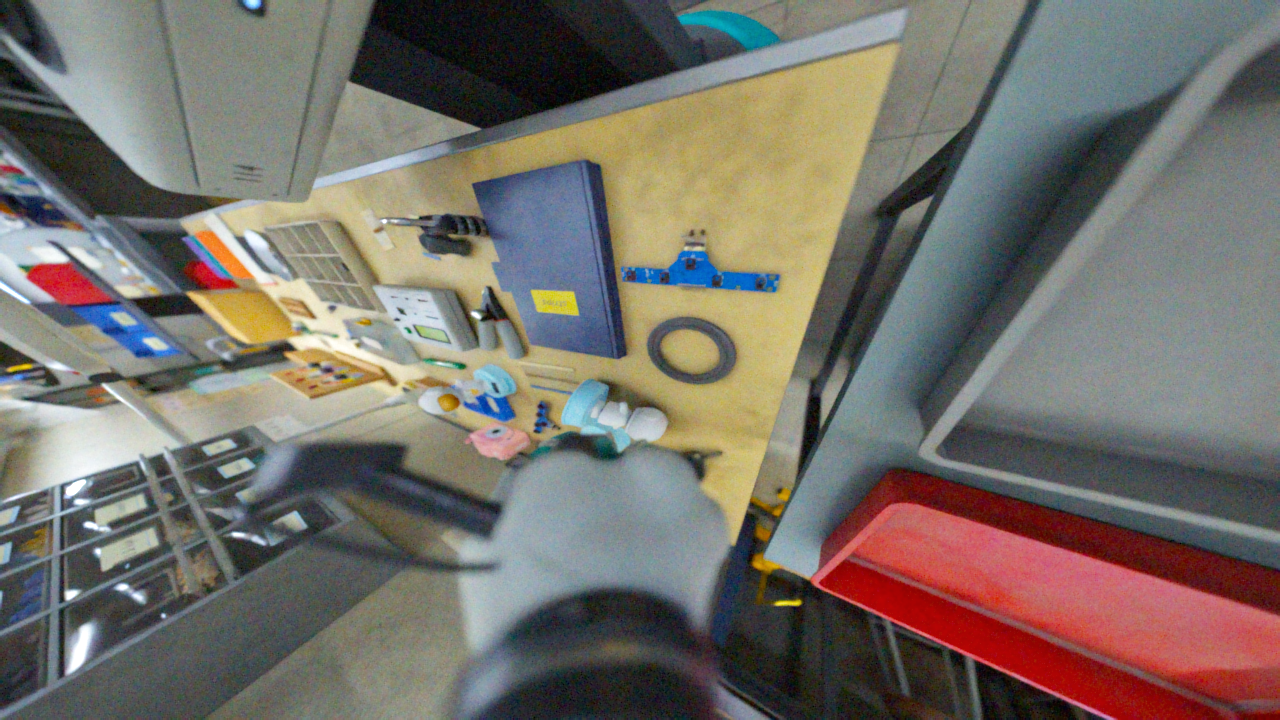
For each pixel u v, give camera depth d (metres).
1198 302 0.142
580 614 0.060
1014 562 0.268
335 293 0.556
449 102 0.379
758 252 0.187
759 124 0.152
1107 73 0.122
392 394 0.837
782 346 0.215
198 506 0.345
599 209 0.210
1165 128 0.094
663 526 0.087
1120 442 0.185
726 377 0.255
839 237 0.766
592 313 0.264
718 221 0.187
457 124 1.102
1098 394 0.177
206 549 0.295
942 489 0.240
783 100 0.143
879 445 0.266
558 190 0.210
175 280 1.207
